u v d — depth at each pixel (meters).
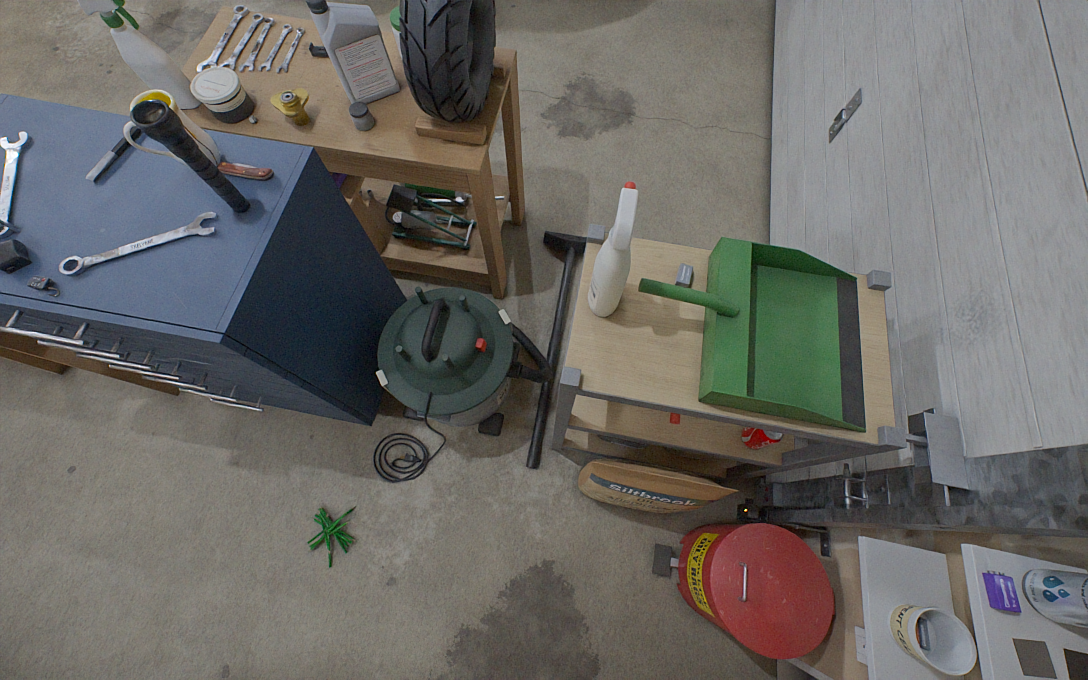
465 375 1.282
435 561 1.533
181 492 1.617
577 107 2.257
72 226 0.922
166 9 2.514
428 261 1.717
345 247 1.198
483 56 1.186
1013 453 0.769
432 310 1.204
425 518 1.581
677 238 1.982
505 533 1.563
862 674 1.083
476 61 1.182
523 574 1.517
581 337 0.917
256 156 0.985
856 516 1.020
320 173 1.036
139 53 1.121
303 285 1.048
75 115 1.025
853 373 0.884
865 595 0.899
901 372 1.045
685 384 0.881
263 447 1.671
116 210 0.936
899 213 1.157
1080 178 0.753
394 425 1.697
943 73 1.104
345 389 1.340
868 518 0.982
